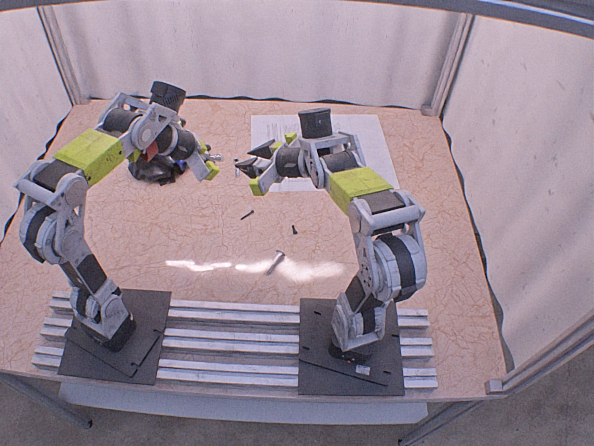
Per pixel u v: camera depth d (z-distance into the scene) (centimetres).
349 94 135.0
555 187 72.6
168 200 109.7
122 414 145.6
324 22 114.7
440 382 82.7
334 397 80.8
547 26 20.2
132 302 86.7
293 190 112.9
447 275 98.3
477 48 104.7
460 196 113.8
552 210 72.9
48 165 54.6
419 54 120.9
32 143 114.7
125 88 134.9
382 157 121.8
